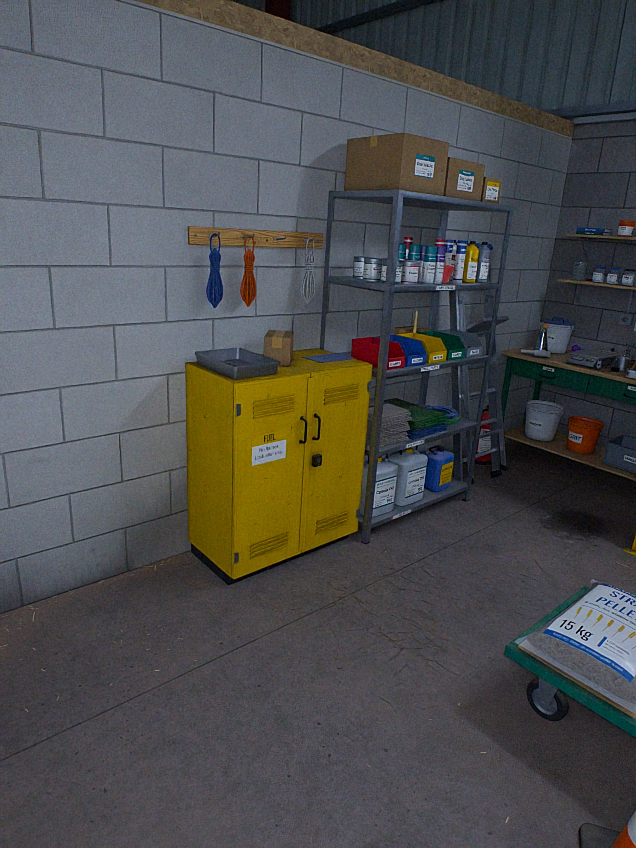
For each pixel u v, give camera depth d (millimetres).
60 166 2173
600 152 4259
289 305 3076
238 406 2479
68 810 1686
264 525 2782
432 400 4159
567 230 4551
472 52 5234
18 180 2095
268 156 2741
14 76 1994
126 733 1963
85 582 2745
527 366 4397
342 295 3304
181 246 2585
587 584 2992
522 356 4367
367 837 1665
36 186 2140
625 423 4457
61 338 2357
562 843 1673
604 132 4212
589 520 3715
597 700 1872
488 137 3749
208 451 2725
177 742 1942
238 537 2694
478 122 3645
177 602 2673
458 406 3879
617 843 1547
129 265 2456
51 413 2417
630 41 4236
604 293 4415
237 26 2461
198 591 2763
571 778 1887
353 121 3007
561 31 4603
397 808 1758
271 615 2623
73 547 2653
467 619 2673
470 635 2565
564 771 1912
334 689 2216
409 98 3213
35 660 2262
